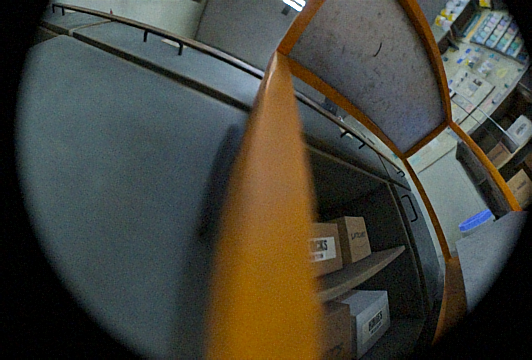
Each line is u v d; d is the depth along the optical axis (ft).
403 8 0.665
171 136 0.426
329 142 1.102
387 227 1.251
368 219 1.560
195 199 0.349
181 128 0.472
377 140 5.997
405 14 0.699
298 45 1.100
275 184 0.199
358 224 1.357
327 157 1.077
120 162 0.257
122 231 0.166
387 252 0.905
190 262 0.223
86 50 0.276
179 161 0.392
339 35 0.996
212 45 5.899
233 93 0.820
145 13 1.955
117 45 0.460
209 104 0.644
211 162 0.463
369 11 0.784
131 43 0.551
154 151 0.354
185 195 0.338
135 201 0.234
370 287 0.907
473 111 1.945
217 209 0.367
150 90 0.474
